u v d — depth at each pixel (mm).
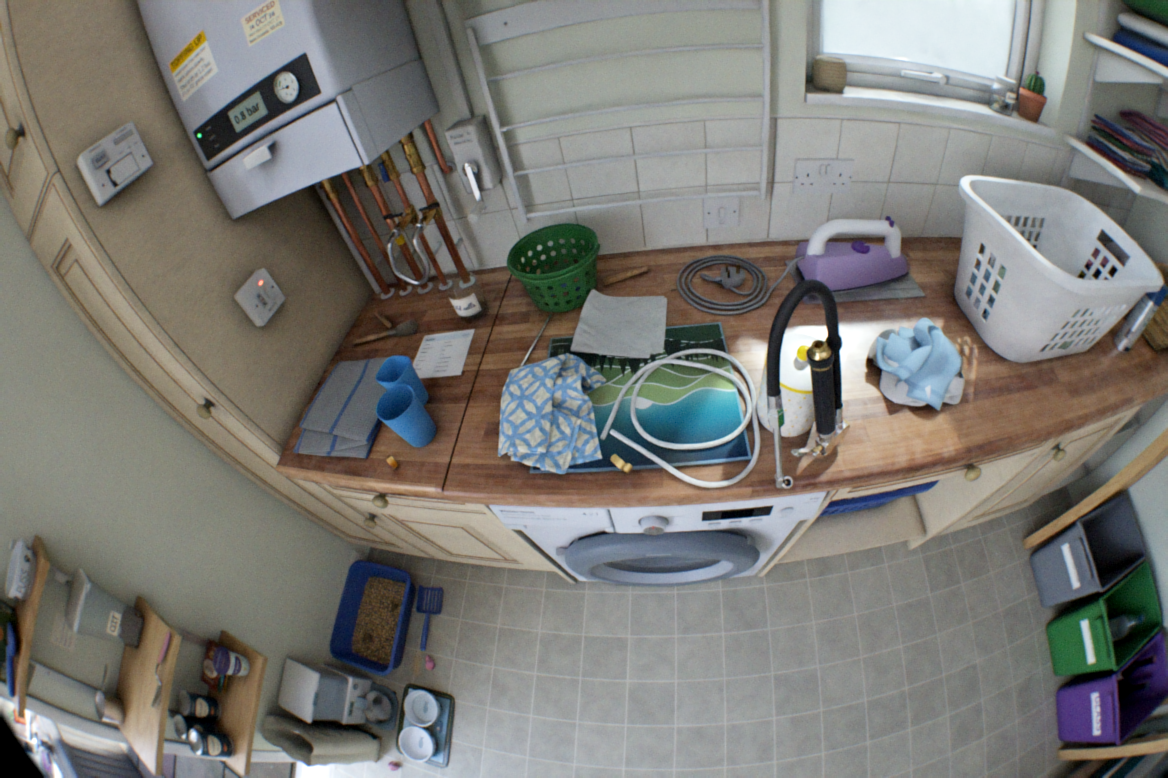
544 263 916
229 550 762
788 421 530
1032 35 464
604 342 750
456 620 1172
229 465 840
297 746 617
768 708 835
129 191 337
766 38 567
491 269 1014
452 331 861
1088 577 513
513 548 950
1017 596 780
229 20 313
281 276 720
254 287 614
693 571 941
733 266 866
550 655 1066
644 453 574
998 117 574
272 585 876
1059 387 472
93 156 239
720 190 840
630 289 863
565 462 581
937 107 606
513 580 1270
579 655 1058
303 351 781
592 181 845
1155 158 314
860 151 729
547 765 791
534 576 1274
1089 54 357
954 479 864
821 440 498
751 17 568
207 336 526
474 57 619
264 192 538
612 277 888
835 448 530
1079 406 430
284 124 463
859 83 705
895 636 878
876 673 814
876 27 619
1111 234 427
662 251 947
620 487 553
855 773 593
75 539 298
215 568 693
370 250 992
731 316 758
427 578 1294
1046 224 581
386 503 707
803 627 995
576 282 788
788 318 359
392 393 630
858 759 625
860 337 665
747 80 659
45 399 298
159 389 560
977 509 785
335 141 486
